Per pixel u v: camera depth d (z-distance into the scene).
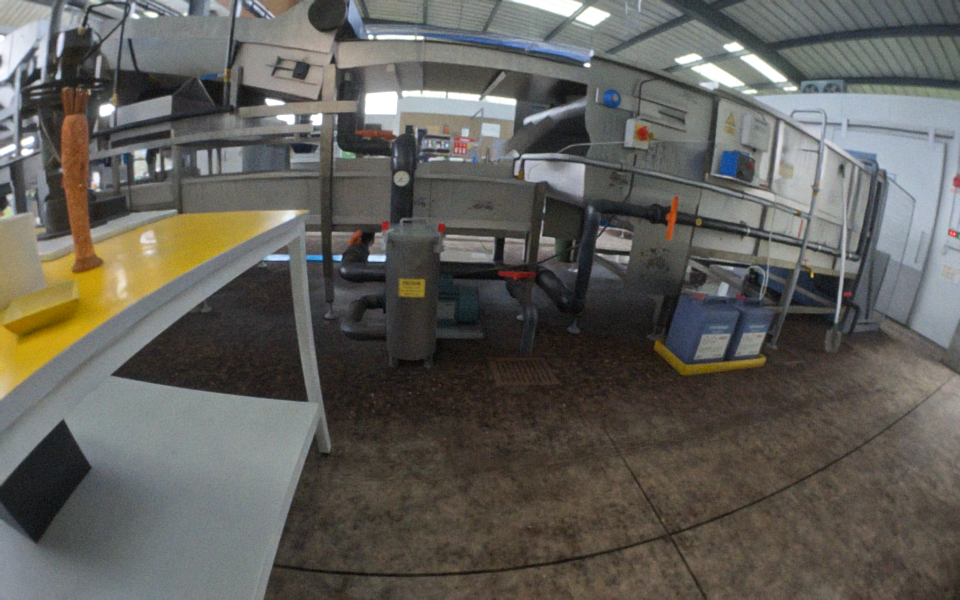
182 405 0.815
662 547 0.757
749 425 1.234
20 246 0.200
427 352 1.528
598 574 0.701
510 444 1.166
